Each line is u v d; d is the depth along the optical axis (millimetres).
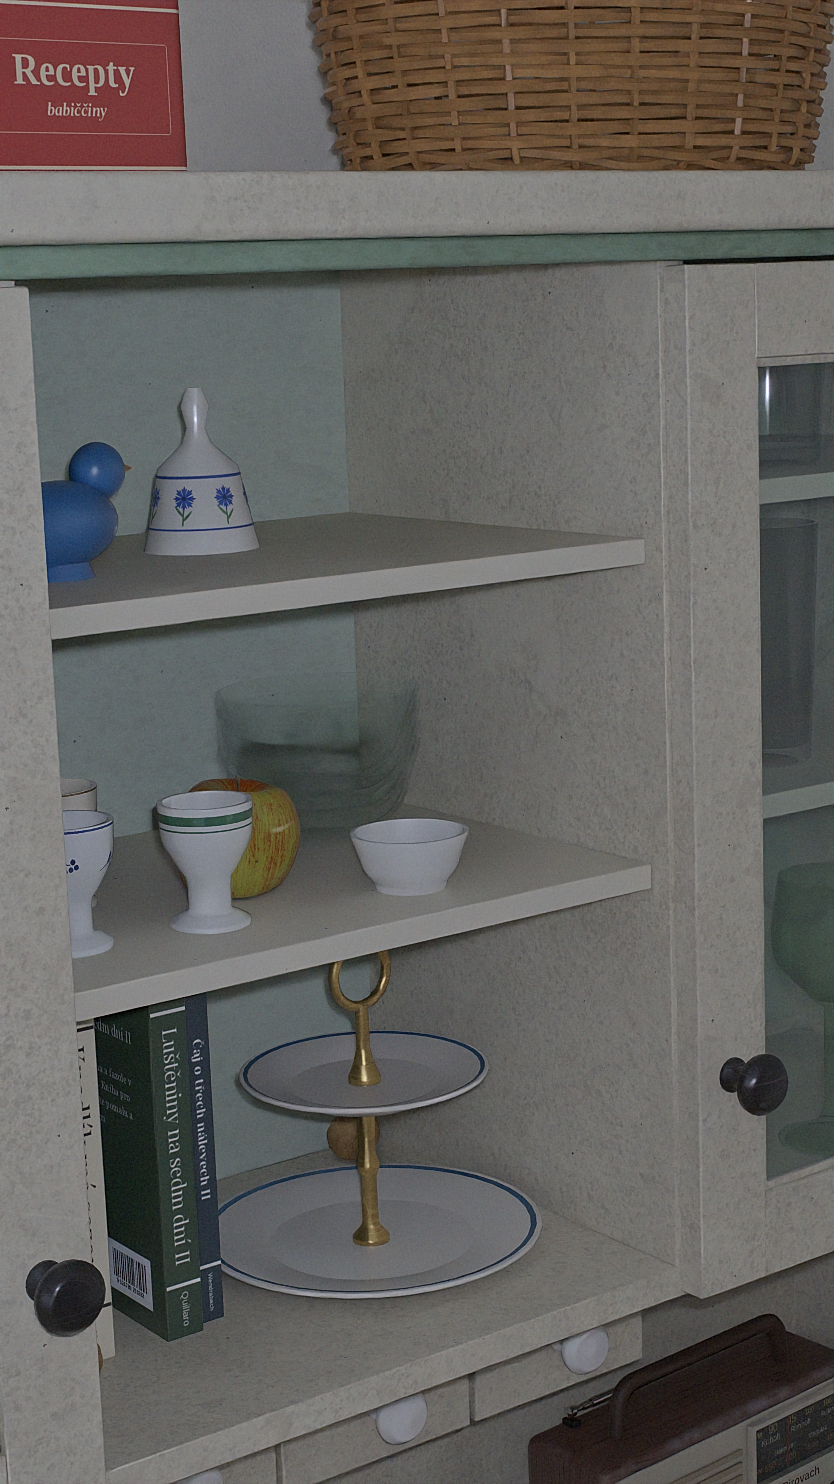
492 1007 1466
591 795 1362
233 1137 1524
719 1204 1347
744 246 1259
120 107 1130
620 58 1258
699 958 1314
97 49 1119
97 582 1183
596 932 1375
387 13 1248
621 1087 1376
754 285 1275
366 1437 1413
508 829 1425
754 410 1286
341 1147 1532
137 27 1131
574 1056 1408
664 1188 1358
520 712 1403
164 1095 1264
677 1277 1360
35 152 1104
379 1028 1570
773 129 1336
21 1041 1069
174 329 1425
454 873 1322
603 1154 1398
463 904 1255
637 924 1345
